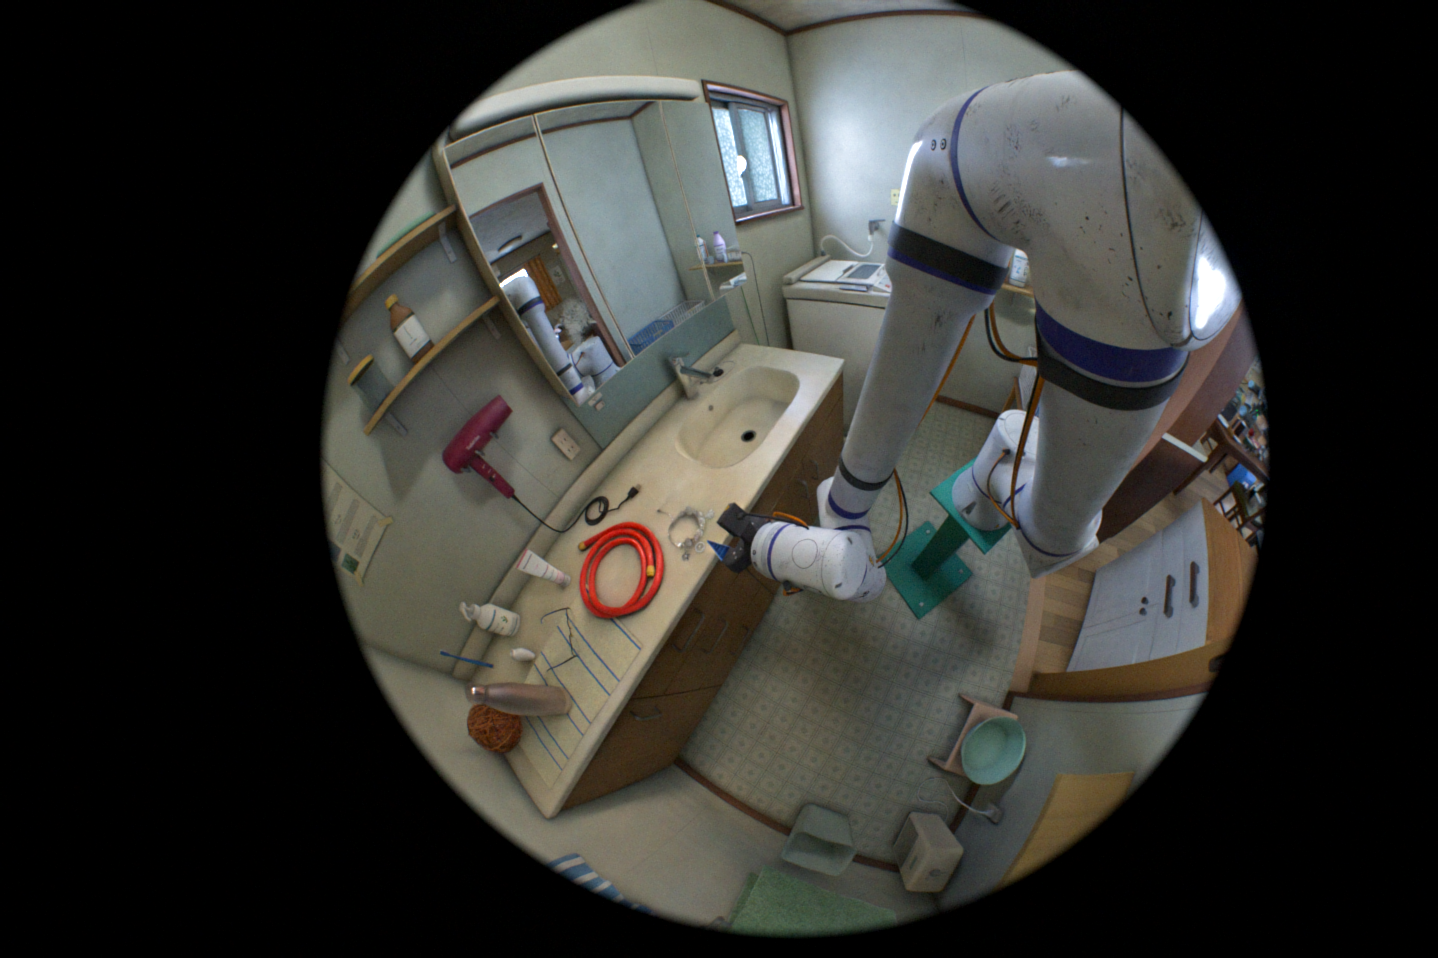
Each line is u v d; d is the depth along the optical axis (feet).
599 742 1.109
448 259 0.724
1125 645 1.569
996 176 0.254
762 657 3.486
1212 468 2.825
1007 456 1.604
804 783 2.240
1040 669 2.551
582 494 2.397
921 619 3.517
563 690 1.236
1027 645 2.848
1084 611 2.820
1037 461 0.852
